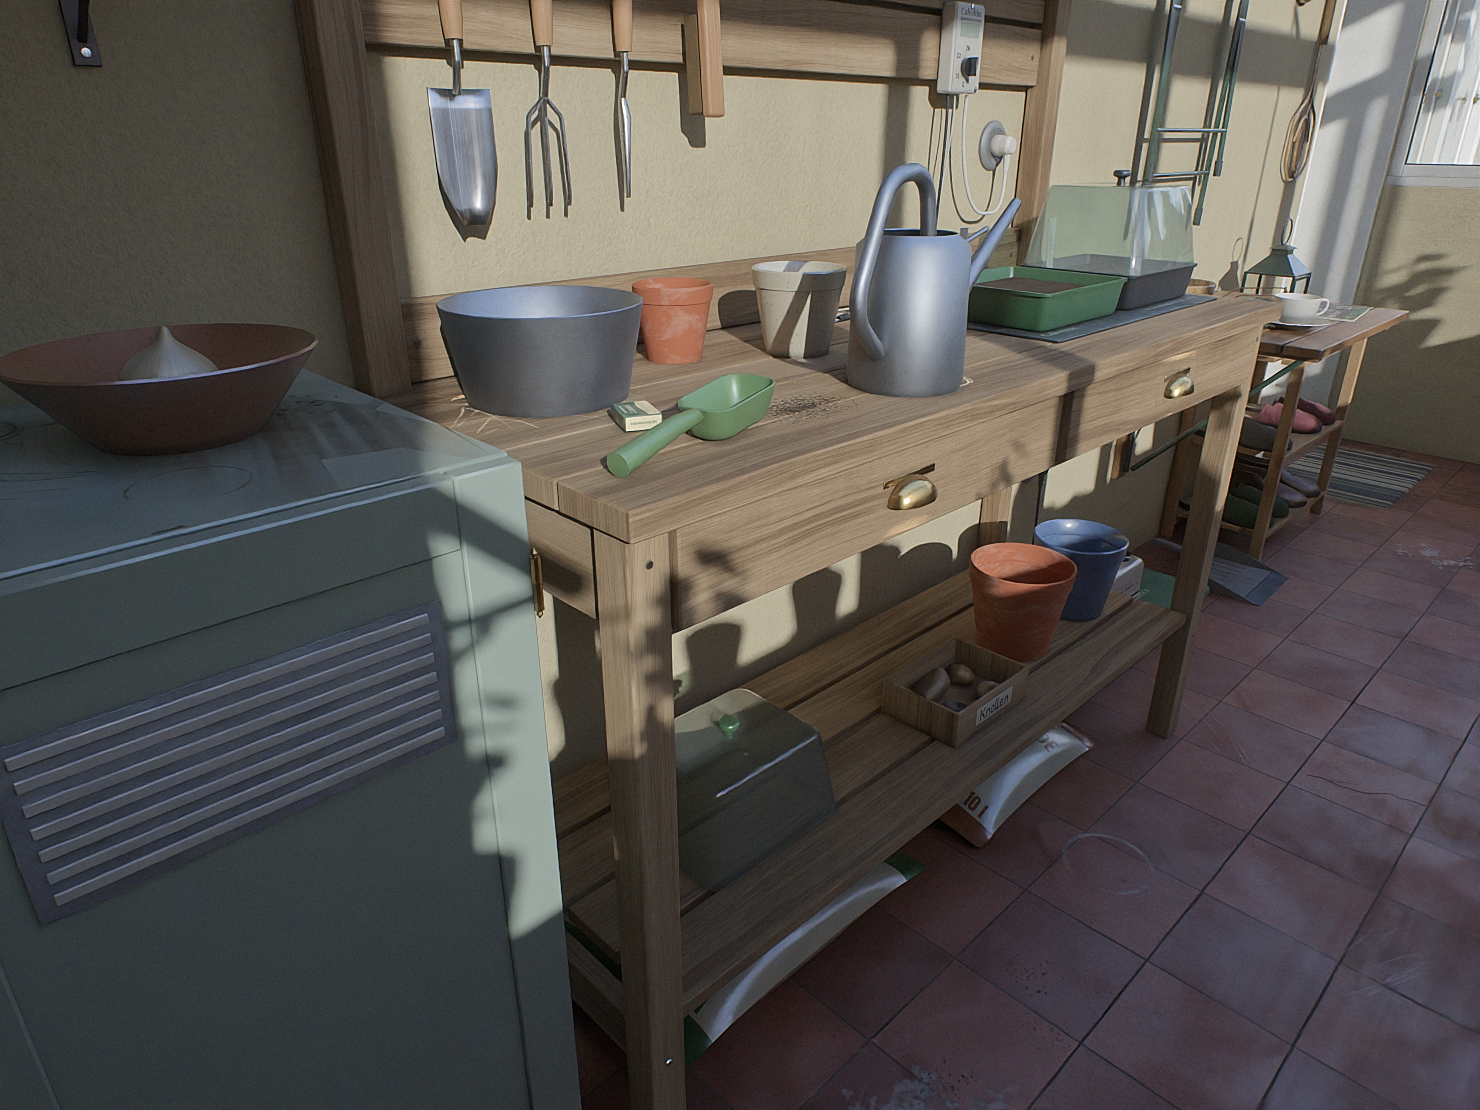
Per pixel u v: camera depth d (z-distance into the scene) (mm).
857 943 1436
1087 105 1928
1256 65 2438
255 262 940
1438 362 3538
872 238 941
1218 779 1802
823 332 1189
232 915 646
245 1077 689
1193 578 1788
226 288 928
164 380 643
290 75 914
